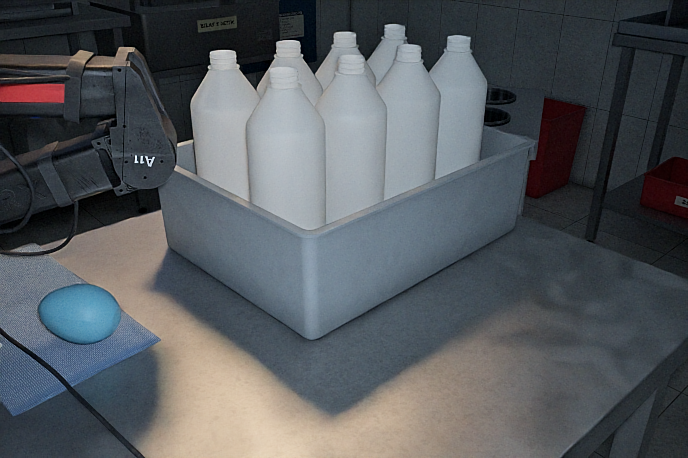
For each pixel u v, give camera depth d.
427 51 3.725
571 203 3.043
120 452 0.520
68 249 0.824
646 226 2.829
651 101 2.856
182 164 0.807
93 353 0.629
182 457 0.516
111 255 0.811
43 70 0.562
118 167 0.598
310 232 0.587
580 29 3.000
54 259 0.798
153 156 0.601
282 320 0.673
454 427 0.548
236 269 0.709
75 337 0.615
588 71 3.032
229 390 0.587
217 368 0.615
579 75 3.072
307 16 3.863
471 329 0.674
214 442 0.530
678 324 0.685
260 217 0.636
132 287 0.744
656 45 2.196
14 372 0.604
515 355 0.636
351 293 0.664
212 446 0.527
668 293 0.740
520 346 0.649
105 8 2.831
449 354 0.637
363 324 0.681
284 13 3.744
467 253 0.807
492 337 0.662
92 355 0.626
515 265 0.795
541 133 2.937
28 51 2.908
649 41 2.209
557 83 3.170
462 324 0.682
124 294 0.730
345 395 0.582
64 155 0.601
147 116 0.584
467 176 0.742
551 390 0.590
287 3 3.735
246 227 0.662
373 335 0.664
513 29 3.263
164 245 0.836
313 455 0.519
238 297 0.726
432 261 0.754
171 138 0.619
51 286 0.738
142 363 0.621
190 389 0.588
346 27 4.121
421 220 0.707
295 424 0.549
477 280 0.763
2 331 0.648
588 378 0.606
